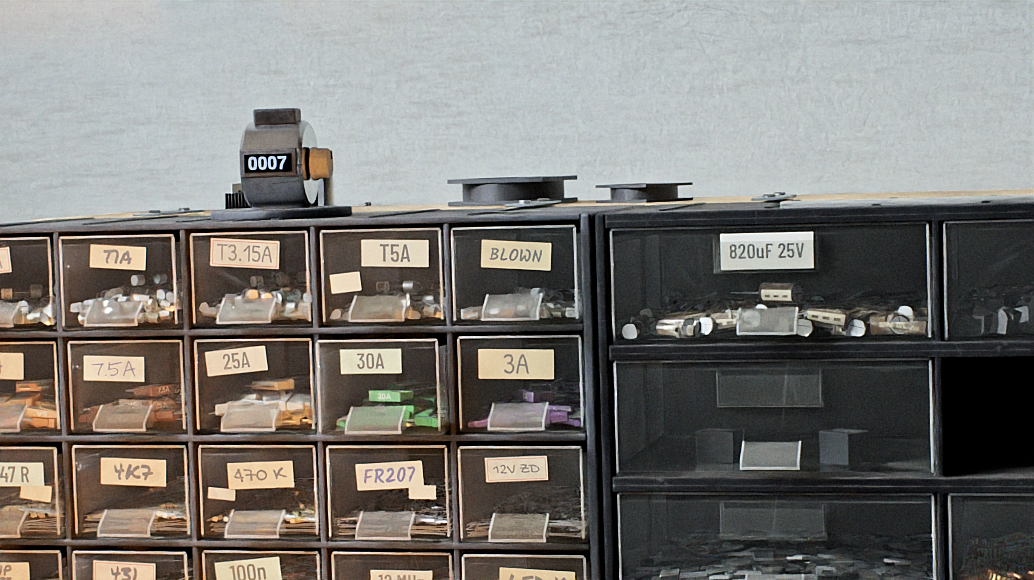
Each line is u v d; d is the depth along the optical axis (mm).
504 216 1092
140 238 1245
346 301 1160
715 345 1073
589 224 1083
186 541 1139
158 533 1164
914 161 1348
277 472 1127
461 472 1113
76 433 1159
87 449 1173
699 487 1079
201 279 1149
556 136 1395
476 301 1147
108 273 1202
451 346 1102
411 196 1418
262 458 1231
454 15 1404
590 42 1386
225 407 1138
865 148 1354
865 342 1059
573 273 1236
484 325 1099
